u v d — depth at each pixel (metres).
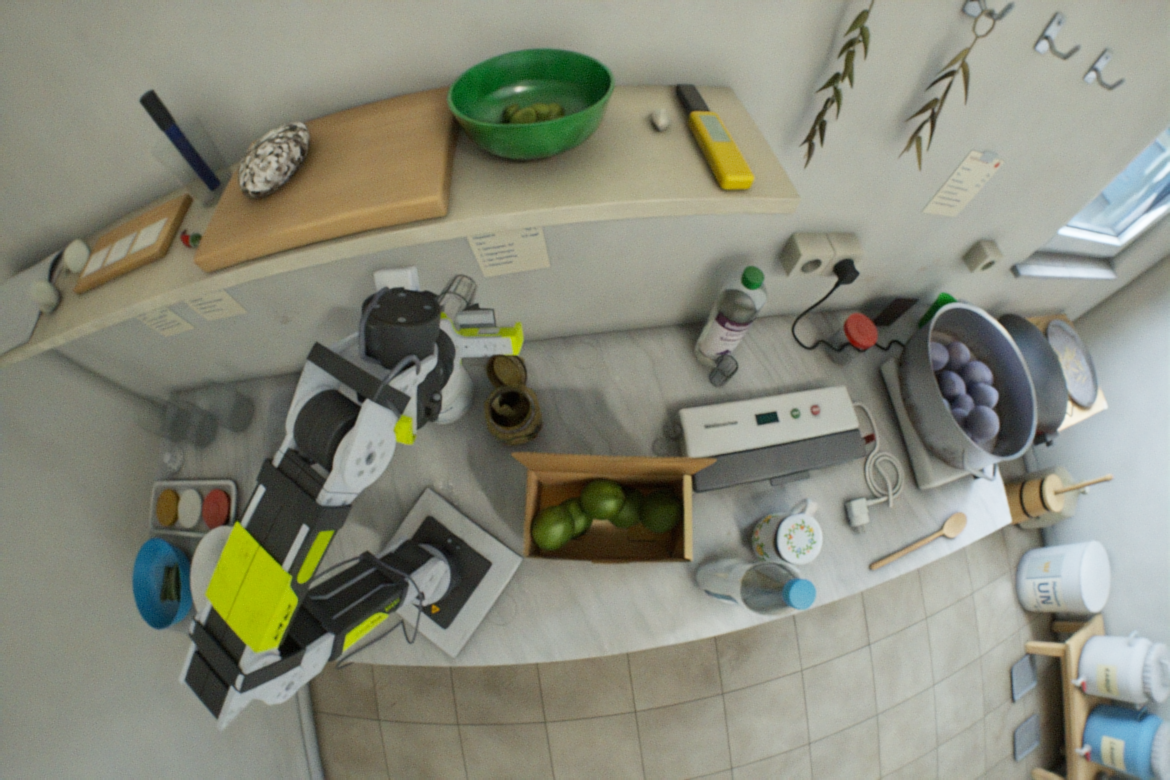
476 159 0.306
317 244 0.273
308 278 0.539
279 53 0.248
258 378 0.790
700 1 0.276
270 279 0.519
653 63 0.336
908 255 0.674
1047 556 1.160
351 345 0.296
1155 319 0.757
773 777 1.060
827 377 0.795
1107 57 0.209
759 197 0.290
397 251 0.531
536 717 1.193
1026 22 0.221
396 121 0.301
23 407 0.394
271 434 0.734
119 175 0.272
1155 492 0.751
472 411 0.764
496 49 0.305
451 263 0.576
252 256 0.264
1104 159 0.370
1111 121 0.296
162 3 0.156
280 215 0.259
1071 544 1.087
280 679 0.237
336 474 0.251
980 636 1.204
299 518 0.238
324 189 0.268
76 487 0.509
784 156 0.454
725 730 1.160
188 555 0.615
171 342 0.590
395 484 0.705
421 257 0.552
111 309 0.257
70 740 0.280
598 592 0.637
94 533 0.533
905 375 0.681
